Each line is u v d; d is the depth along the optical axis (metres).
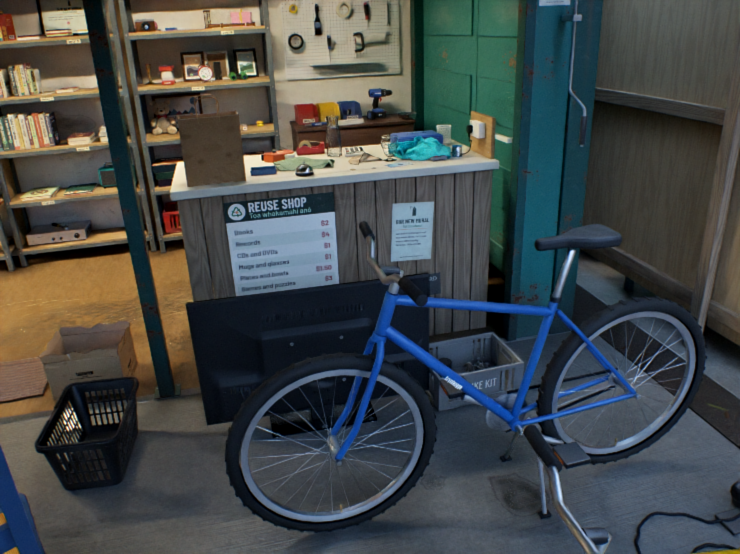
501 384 2.601
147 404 2.676
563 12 2.531
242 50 4.343
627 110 3.294
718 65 2.630
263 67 4.524
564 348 1.924
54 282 4.044
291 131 4.756
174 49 4.322
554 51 2.587
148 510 2.073
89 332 2.908
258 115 4.647
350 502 2.085
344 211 2.800
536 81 2.618
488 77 3.611
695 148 2.839
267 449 2.365
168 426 2.521
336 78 4.690
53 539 1.954
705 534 1.879
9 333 3.360
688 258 2.983
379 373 1.769
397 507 2.056
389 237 2.909
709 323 2.895
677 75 2.886
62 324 3.447
